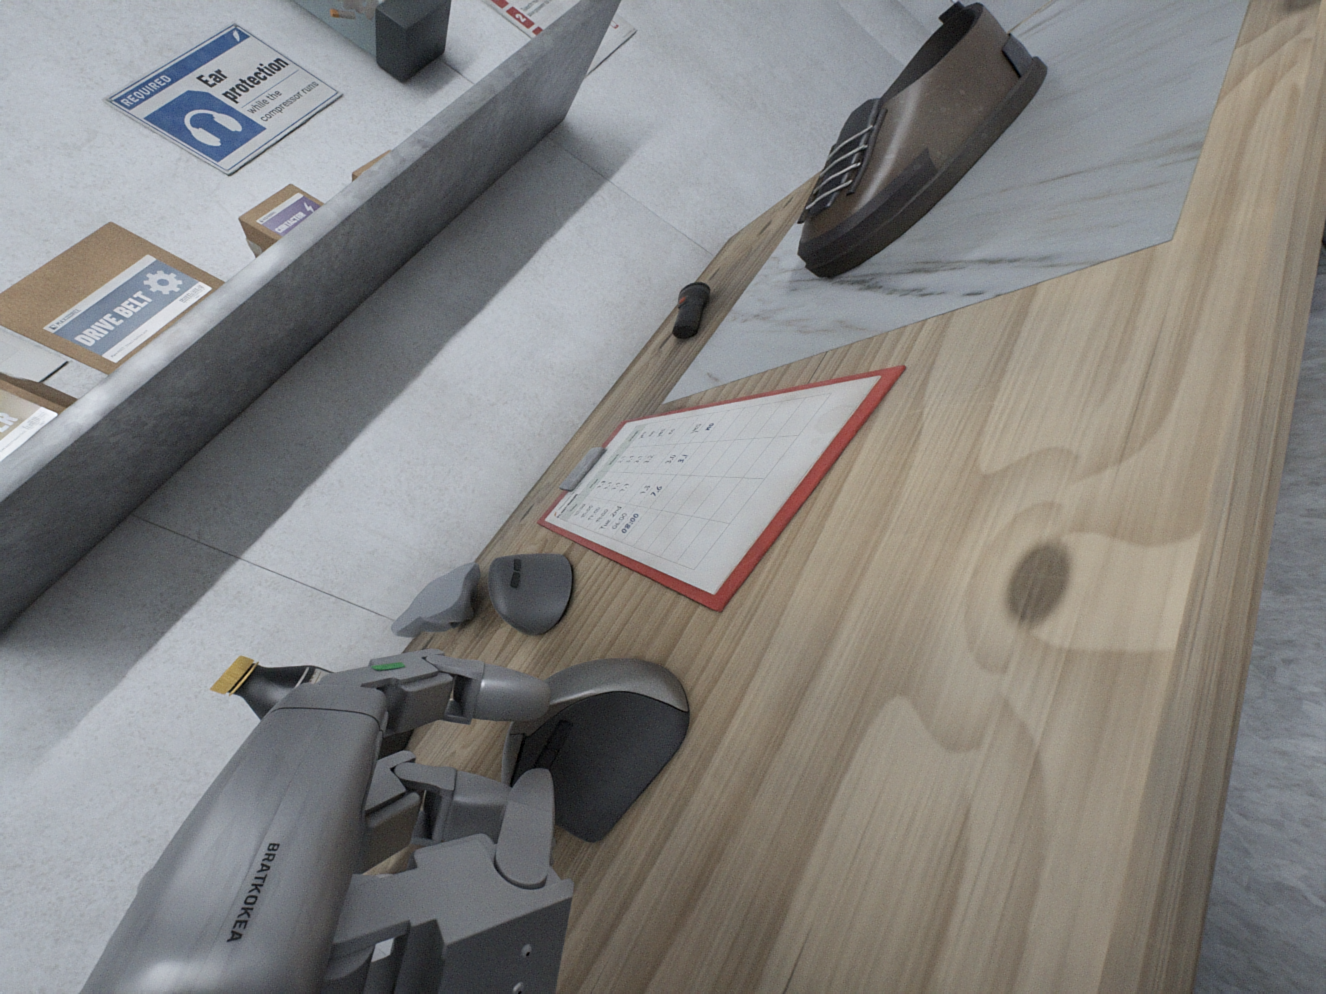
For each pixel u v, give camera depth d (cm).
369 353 64.8
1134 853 9.2
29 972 47.0
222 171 61.3
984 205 28.9
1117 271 18.5
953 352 22.2
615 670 21.1
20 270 53.6
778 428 28.5
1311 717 38.8
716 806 15.9
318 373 62.4
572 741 19.5
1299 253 15.5
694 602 24.0
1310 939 33.0
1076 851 9.6
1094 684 11.1
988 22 32.1
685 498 31.2
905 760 12.8
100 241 44.9
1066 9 40.3
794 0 102.4
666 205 84.4
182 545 55.3
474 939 8.2
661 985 13.6
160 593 54.1
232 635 55.8
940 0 111.9
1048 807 10.3
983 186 30.5
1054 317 19.2
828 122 101.1
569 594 34.3
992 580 14.3
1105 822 9.6
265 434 59.5
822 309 36.1
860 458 22.1
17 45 56.1
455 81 74.0
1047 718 11.3
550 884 9.9
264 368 54.1
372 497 62.7
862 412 23.8
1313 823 35.7
